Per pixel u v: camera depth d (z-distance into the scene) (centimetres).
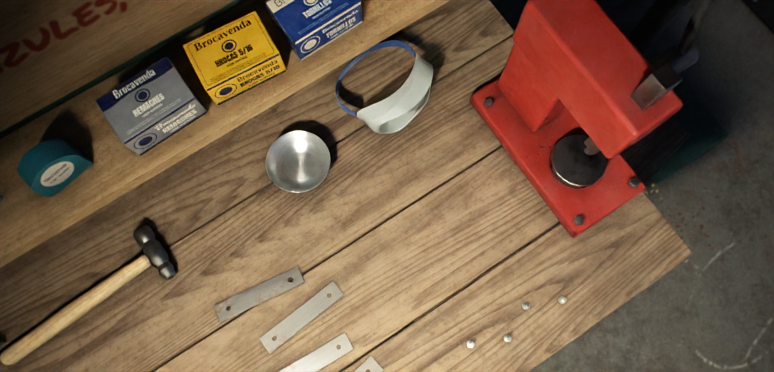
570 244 94.0
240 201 97.0
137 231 92.7
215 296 92.7
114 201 97.2
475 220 95.3
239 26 76.4
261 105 79.7
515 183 96.9
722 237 181.9
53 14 63.8
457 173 97.7
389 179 97.4
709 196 185.5
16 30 62.8
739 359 172.1
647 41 170.1
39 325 89.6
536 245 94.0
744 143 190.1
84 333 91.5
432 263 93.5
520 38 78.7
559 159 92.7
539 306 91.4
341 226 95.4
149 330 91.5
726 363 171.9
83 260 94.6
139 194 97.5
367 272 93.3
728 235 182.1
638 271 92.7
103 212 96.7
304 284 93.0
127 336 91.3
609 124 70.9
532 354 89.5
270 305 92.2
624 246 93.8
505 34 104.4
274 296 92.3
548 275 92.7
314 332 90.9
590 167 92.2
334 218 95.8
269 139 99.7
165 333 91.3
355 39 81.8
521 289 92.2
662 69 62.9
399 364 89.5
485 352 89.7
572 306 91.4
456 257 93.7
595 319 90.8
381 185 97.2
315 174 97.2
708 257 180.3
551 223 95.0
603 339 174.3
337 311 91.8
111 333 91.4
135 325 91.7
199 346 90.7
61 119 79.2
